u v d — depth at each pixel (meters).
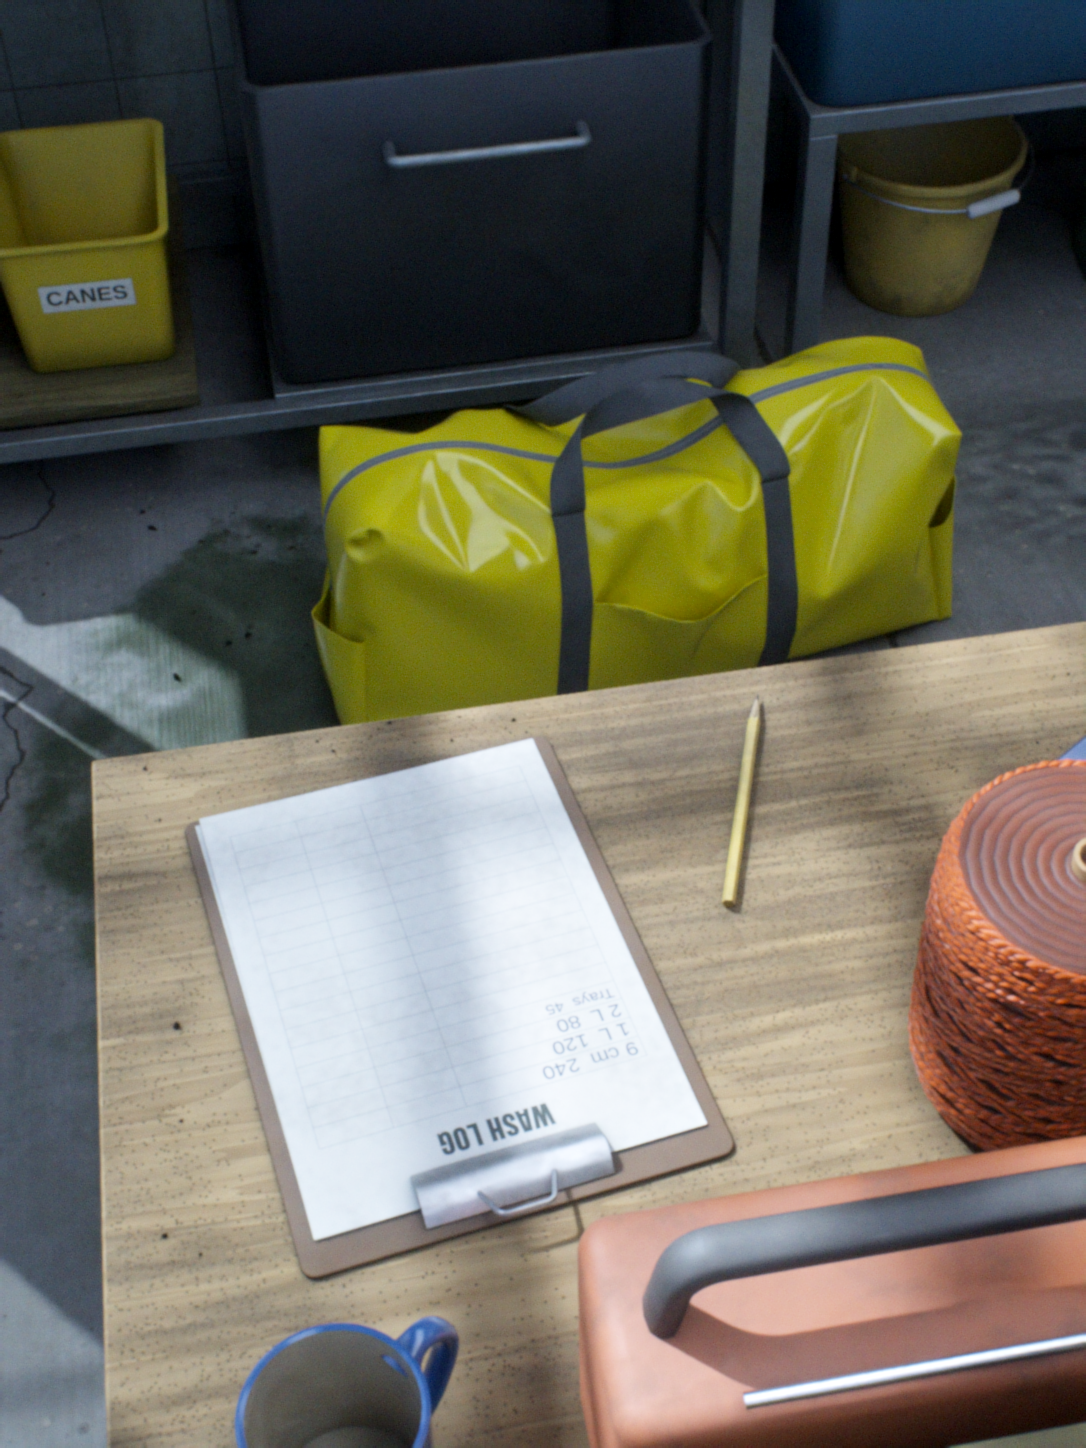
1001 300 3.035
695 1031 1.074
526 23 2.912
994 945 0.909
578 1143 1.011
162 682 2.486
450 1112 1.036
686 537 2.275
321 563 2.640
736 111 2.432
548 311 2.621
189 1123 1.041
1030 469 2.744
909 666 1.271
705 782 1.204
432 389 2.655
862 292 3.022
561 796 1.194
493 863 1.156
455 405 2.672
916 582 2.417
